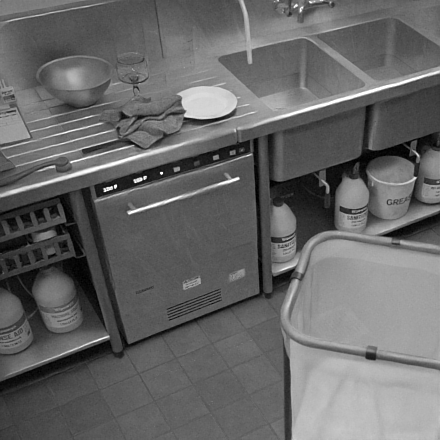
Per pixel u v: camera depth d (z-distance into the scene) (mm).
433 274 2028
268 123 2479
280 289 3214
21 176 2176
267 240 2913
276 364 2906
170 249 2668
